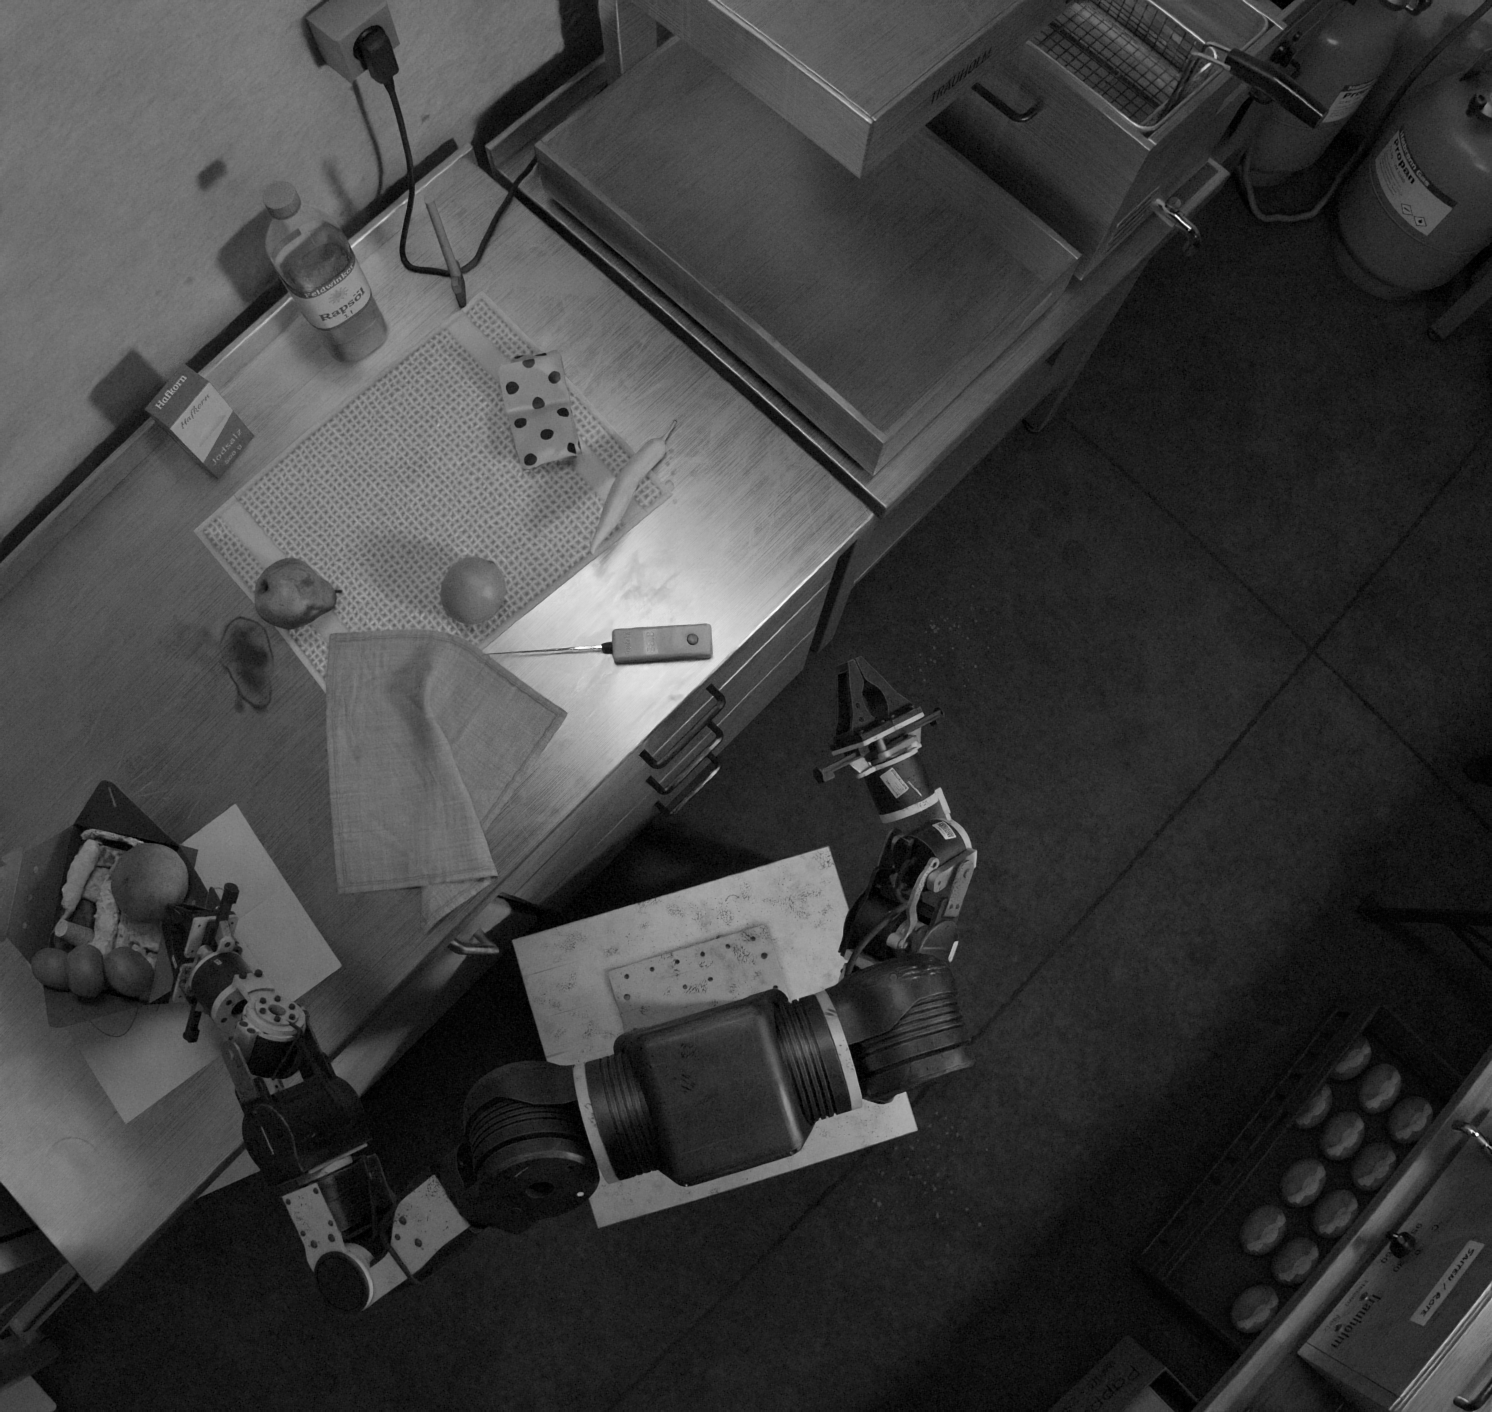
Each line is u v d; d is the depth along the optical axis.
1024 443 2.351
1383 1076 2.101
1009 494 2.331
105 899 1.231
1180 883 2.210
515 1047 2.131
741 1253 2.079
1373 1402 1.151
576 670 1.351
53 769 1.316
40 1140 1.244
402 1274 0.996
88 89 0.970
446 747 1.315
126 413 1.354
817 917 1.716
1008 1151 2.120
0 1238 1.211
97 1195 1.236
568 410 1.386
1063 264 1.372
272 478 1.378
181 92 1.059
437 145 1.426
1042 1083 2.143
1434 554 2.338
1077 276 1.457
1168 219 1.435
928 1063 0.954
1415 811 2.245
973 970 2.175
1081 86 1.208
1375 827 2.238
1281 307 2.424
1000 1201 2.105
